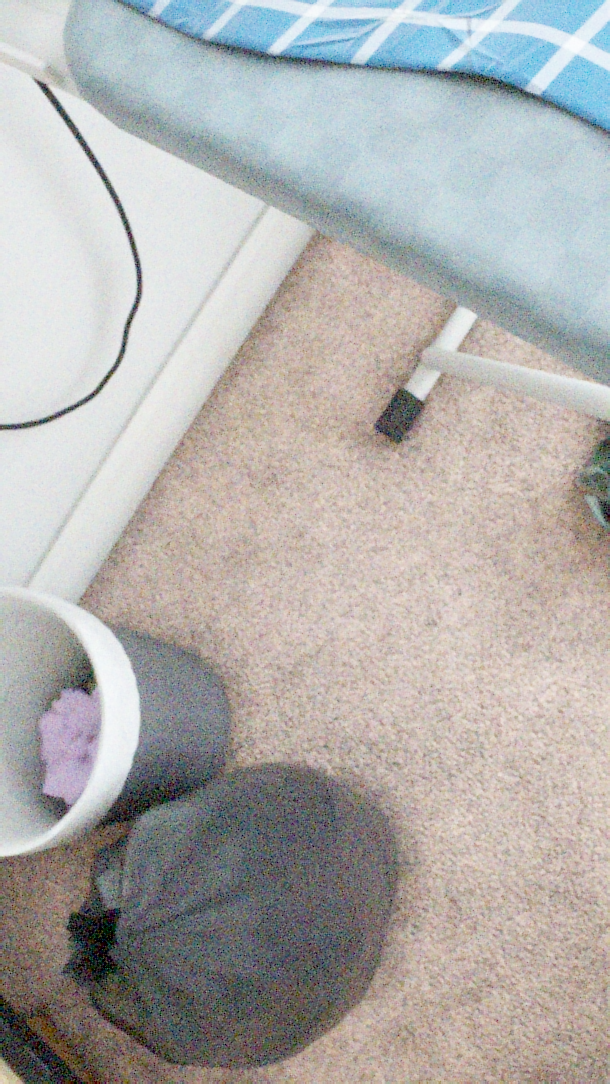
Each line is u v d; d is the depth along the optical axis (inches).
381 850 40.74
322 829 37.83
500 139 10.21
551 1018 40.78
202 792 36.64
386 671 45.97
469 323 46.45
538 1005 41.06
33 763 46.12
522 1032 41.09
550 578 44.00
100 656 38.00
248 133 11.35
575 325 9.71
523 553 44.61
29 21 14.62
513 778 43.13
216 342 49.94
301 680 47.37
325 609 47.53
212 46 11.76
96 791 37.18
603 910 40.83
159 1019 33.33
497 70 10.15
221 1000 33.36
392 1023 43.12
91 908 35.47
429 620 45.64
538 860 42.15
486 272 10.11
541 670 43.48
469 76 10.46
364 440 48.23
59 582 50.47
